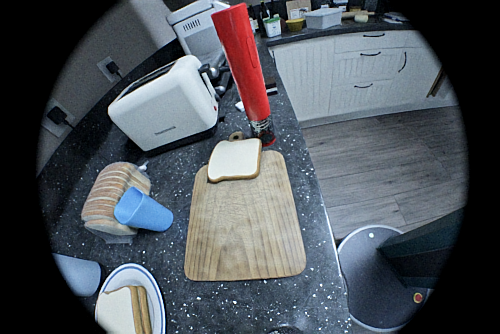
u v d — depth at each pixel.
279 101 0.443
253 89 0.240
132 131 0.364
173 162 0.413
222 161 0.322
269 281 0.207
